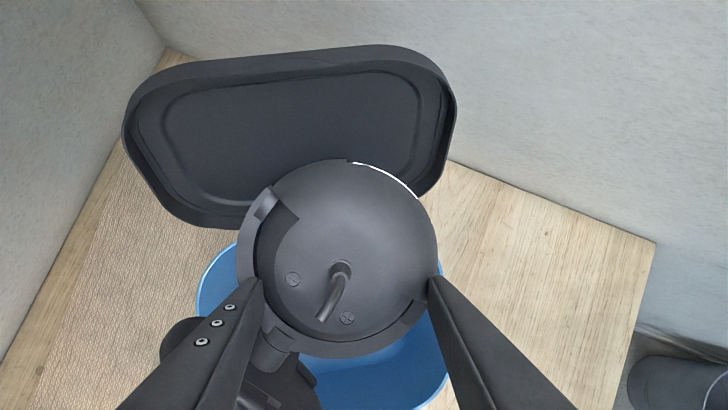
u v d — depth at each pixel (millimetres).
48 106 477
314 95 307
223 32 531
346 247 135
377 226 136
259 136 331
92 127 559
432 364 446
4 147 443
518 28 332
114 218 595
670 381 1320
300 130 333
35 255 549
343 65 286
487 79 413
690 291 838
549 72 368
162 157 328
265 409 143
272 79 286
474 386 93
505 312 620
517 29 334
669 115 363
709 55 289
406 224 140
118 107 595
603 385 614
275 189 145
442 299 131
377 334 157
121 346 571
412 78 304
